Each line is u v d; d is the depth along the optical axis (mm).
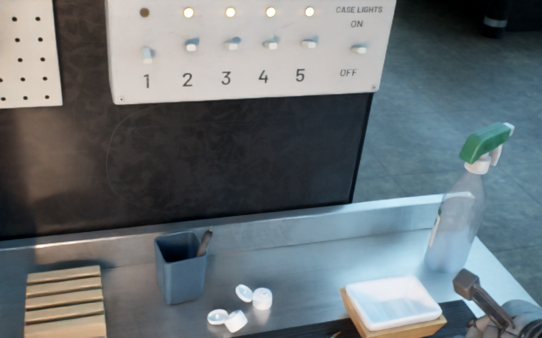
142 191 908
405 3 5518
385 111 3569
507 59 4507
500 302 950
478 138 875
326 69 805
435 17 5237
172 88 756
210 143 898
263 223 977
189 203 945
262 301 881
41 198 865
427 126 3452
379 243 1048
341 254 1014
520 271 2432
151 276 929
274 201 993
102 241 904
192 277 864
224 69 763
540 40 4960
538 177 3077
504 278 999
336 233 1037
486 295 511
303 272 968
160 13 701
